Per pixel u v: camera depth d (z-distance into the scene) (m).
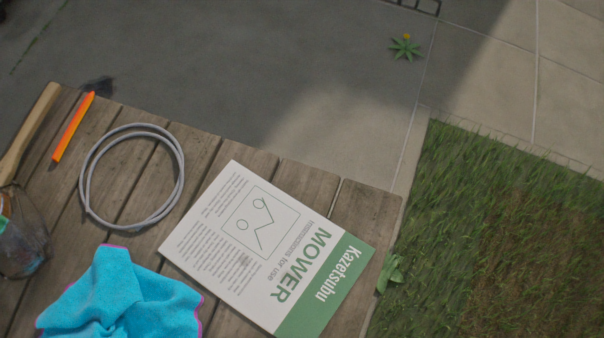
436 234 1.341
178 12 1.751
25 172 0.569
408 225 1.353
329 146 1.475
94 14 1.758
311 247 0.531
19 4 1.821
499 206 1.377
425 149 1.475
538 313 1.212
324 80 1.596
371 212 0.557
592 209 1.383
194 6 1.767
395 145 1.483
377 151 1.471
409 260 1.303
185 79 1.590
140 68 1.614
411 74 1.621
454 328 1.208
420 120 1.530
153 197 0.559
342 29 1.714
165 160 0.583
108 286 0.477
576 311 1.211
